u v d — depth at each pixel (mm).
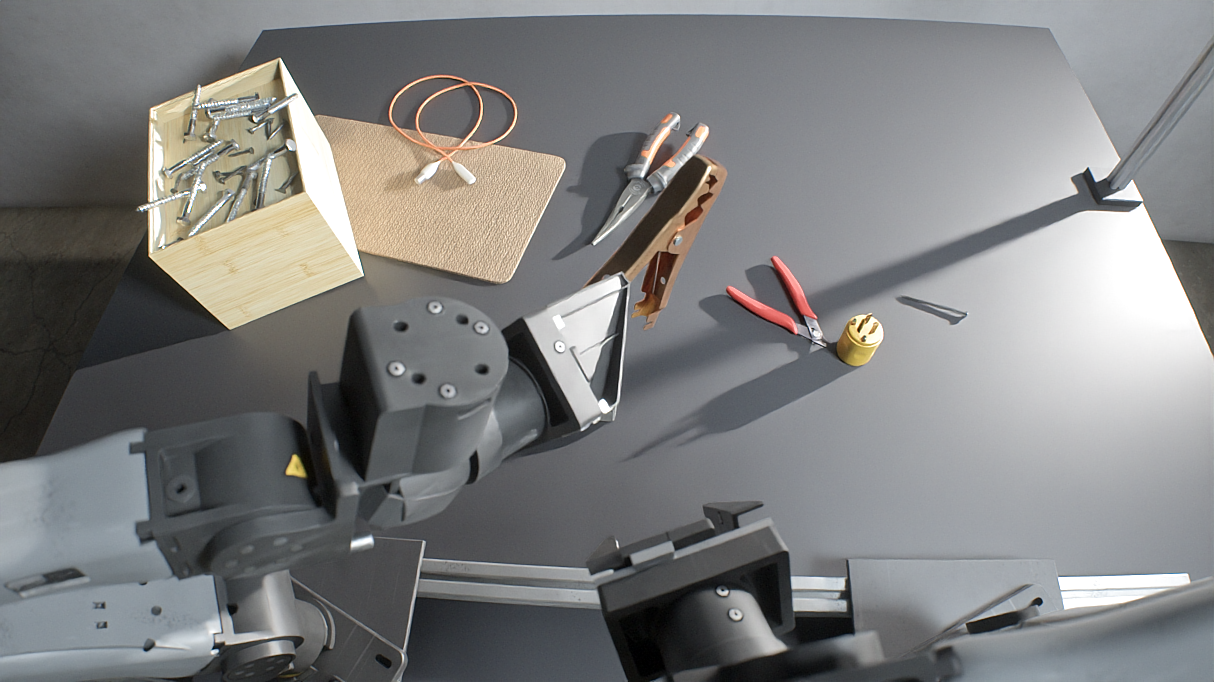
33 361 1618
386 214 805
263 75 750
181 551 259
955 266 727
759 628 297
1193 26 1114
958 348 672
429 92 934
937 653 183
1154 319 677
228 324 722
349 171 850
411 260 764
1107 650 159
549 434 380
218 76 1450
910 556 564
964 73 907
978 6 1157
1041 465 600
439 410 260
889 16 1200
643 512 599
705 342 691
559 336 366
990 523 575
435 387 262
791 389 657
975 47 939
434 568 551
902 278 722
